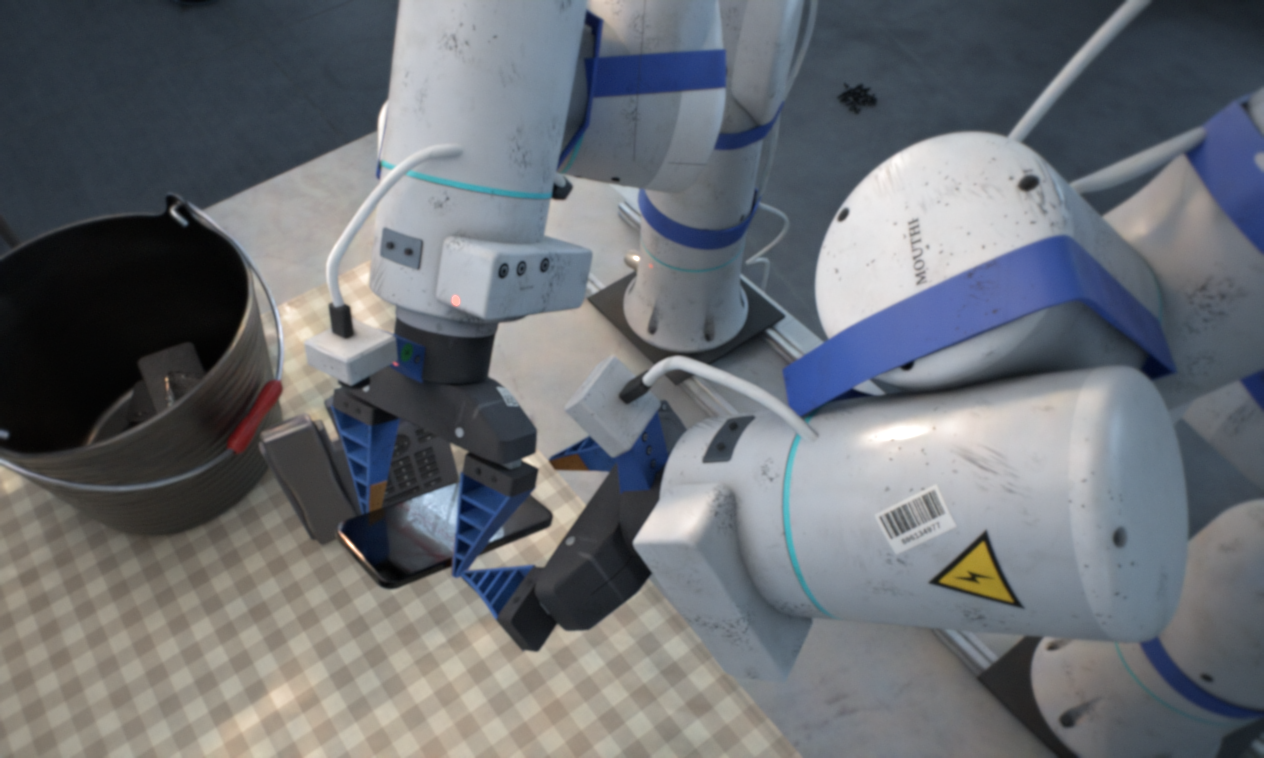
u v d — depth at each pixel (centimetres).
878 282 34.3
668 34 52.7
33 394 99.3
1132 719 72.5
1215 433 56.2
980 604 30.9
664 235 95.8
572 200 128.7
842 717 83.9
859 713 84.0
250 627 92.4
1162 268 37.6
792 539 35.4
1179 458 31.8
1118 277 33.4
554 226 125.7
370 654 90.0
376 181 133.5
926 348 32.3
